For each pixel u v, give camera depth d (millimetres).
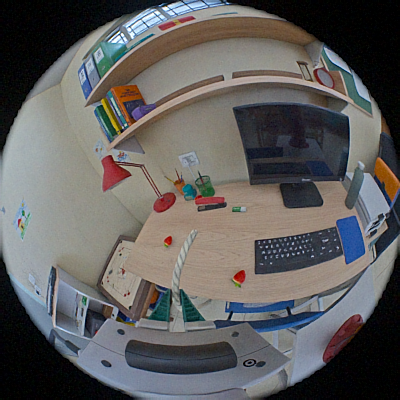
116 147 515
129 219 1343
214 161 667
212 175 740
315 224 325
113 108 320
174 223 626
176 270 161
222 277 357
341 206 284
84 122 537
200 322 75
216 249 441
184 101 297
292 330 147
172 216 672
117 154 757
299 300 537
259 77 173
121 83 314
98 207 981
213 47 187
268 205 485
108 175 352
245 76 194
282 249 323
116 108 321
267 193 533
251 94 355
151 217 742
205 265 410
